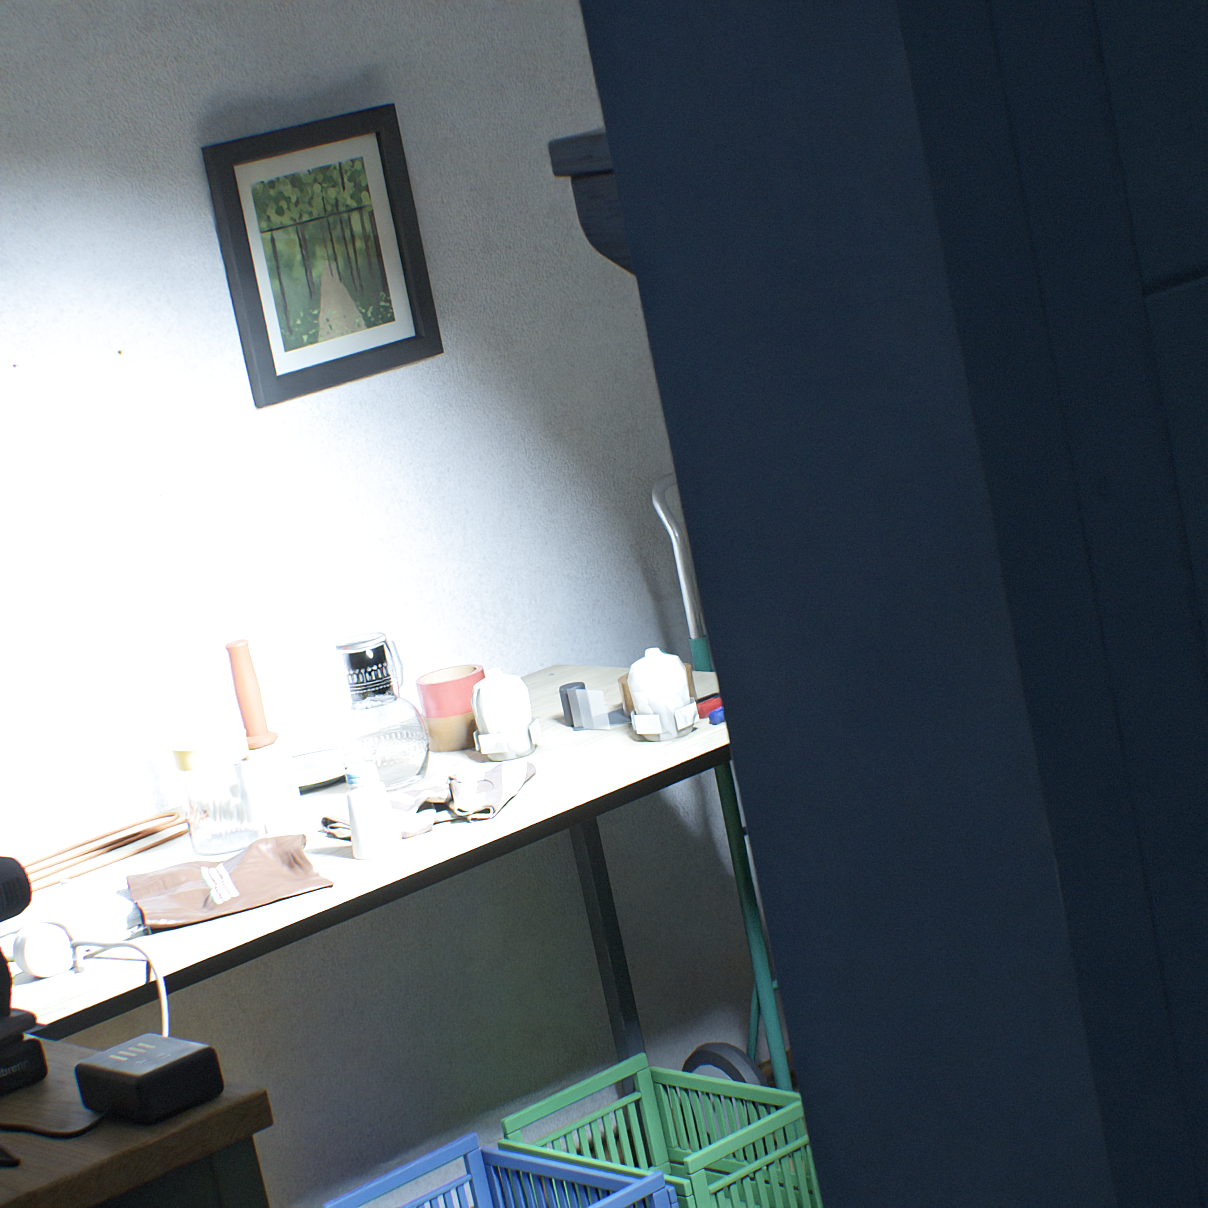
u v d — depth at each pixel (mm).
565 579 5039
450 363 4897
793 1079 5338
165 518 4593
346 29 4771
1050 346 1075
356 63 4783
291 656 4728
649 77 1120
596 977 5088
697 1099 4910
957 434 1059
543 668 5015
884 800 1131
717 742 4416
